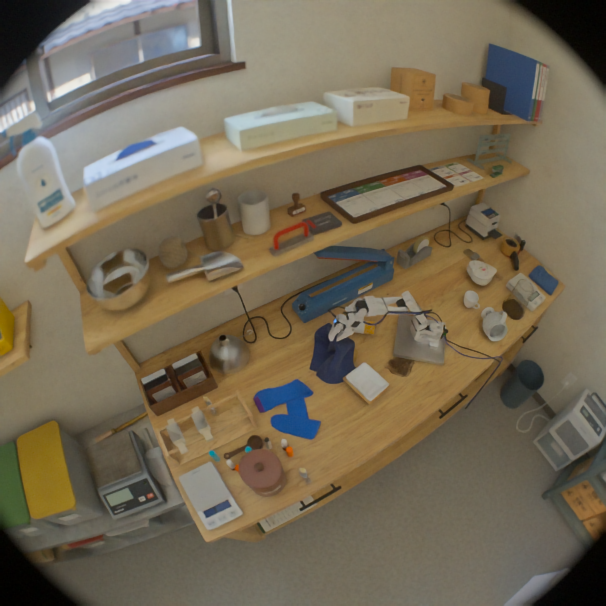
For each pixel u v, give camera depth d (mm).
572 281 1341
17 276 686
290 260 880
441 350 1154
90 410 1182
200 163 626
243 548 1406
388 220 982
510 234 1626
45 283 763
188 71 645
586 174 1016
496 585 1097
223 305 1237
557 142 1081
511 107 1012
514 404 1789
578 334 1396
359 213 978
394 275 1427
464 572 1208
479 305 1251
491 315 1156
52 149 460
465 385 1076
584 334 1355
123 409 1295
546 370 1698
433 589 1173
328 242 910
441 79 1002
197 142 590
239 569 1322
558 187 1204
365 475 1516
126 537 1296
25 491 786
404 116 801
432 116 848
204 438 901
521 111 980
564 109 941
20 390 896
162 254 817
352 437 987
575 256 1271
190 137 592
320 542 1430
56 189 510
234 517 808
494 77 990
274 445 978
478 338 1199
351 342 1142
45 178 475
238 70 676
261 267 848
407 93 836
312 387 1106
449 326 1243
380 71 879
